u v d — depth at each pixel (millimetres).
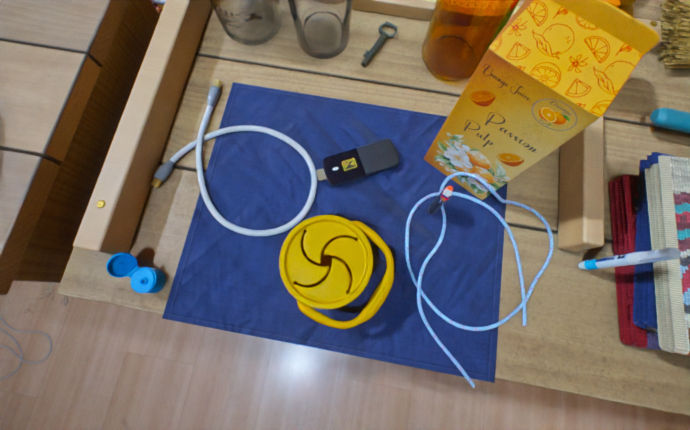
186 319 385
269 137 441
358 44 478
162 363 1134
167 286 396
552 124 256
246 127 437
